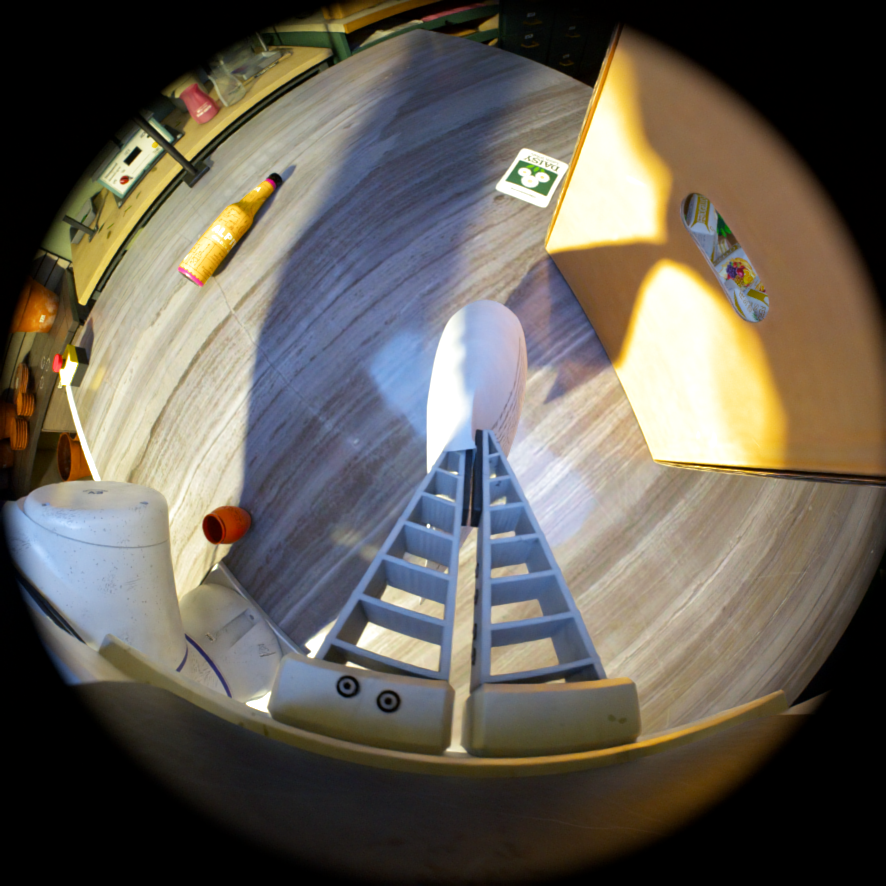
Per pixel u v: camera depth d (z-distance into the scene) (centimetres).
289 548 38.1
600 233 24.6
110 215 53.5
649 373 28.8
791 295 10.2
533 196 36.3
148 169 51.8
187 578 39.3
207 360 39.3
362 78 39.0
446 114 37.6
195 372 39.4
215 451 39.0
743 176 8.8
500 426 14.7
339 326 38.0
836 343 8.4
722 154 9.0
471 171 37.2
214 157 40.8
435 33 38.4
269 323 38.7
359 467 37.6
